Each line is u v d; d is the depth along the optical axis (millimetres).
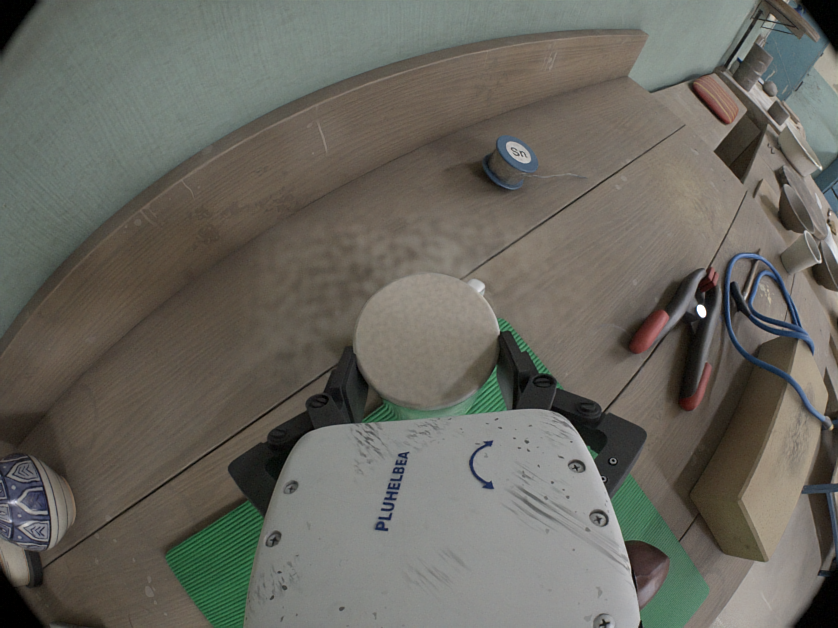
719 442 226
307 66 189
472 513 69
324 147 244
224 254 264
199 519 190
